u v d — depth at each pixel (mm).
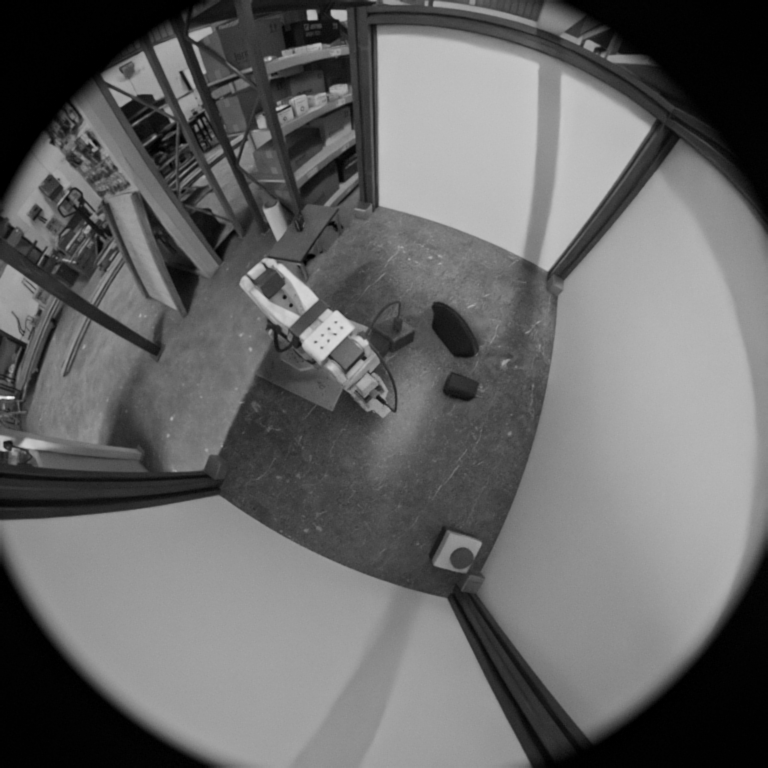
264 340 1519
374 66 231
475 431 484
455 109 296
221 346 1514
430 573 410
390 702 111
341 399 501
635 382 232
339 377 282
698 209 96
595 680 62
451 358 522
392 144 431
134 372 1474
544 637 163
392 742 59
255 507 443
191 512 317
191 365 1482
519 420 488
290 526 435
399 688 134
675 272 163
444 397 501
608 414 274
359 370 310
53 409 1363
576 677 81
